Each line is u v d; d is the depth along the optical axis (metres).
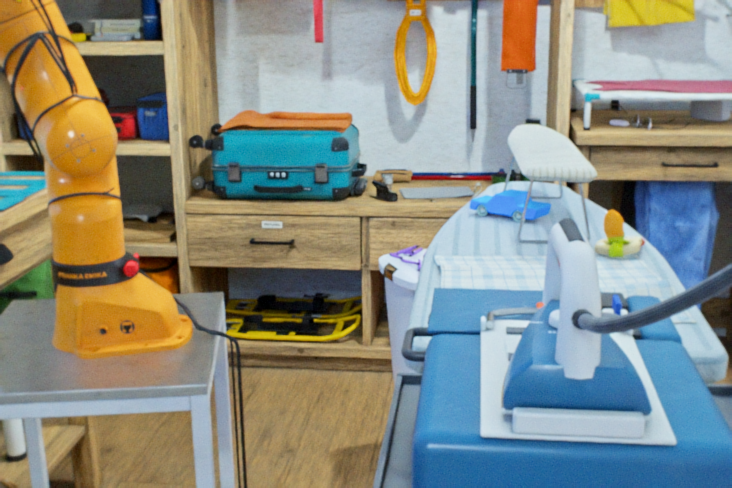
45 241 2.238
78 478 2.560
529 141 1.807
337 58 3.517
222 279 3.721
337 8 3.466
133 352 1.454
